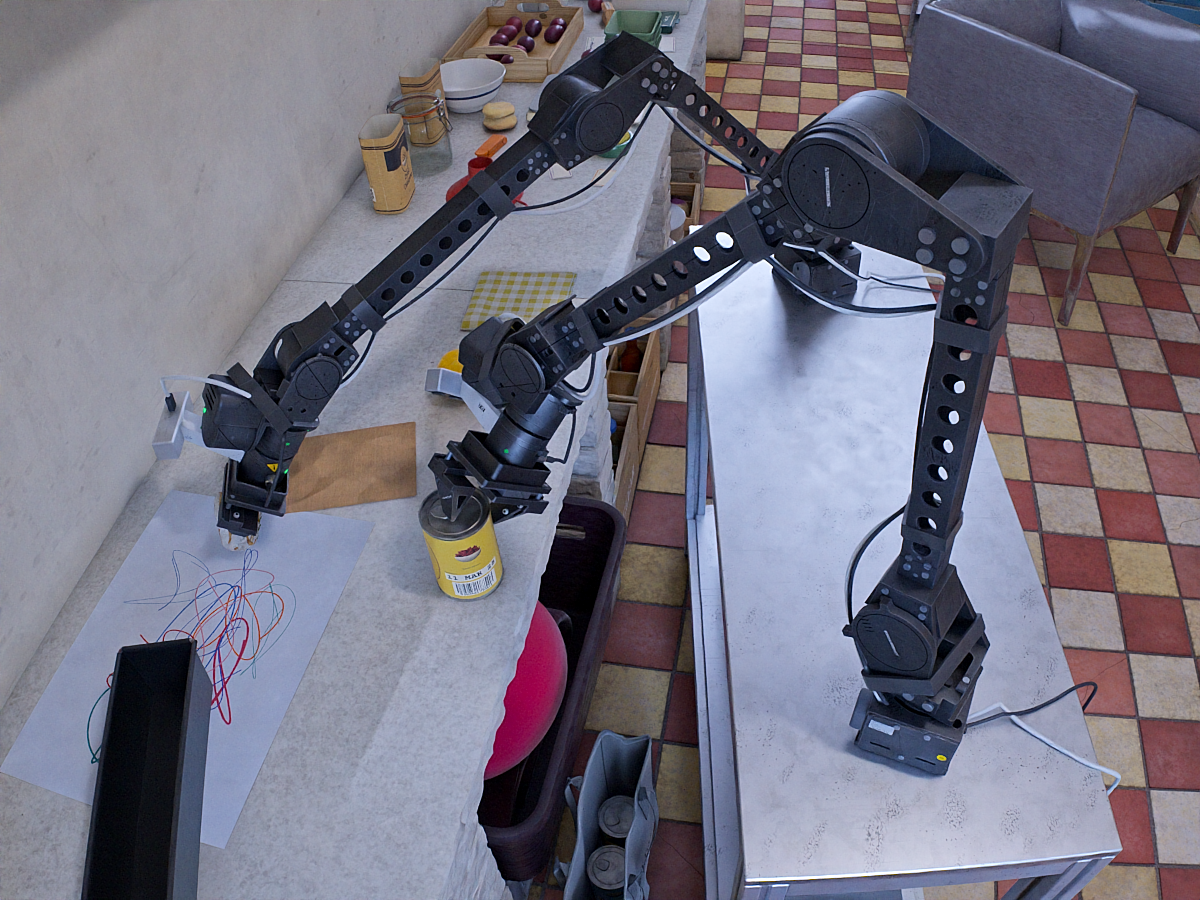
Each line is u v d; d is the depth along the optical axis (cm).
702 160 290.2
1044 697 86.3
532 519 110.5
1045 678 87.8
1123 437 220.8
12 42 85.0
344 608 102.5
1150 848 148.6
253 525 103.4
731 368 122.9
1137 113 242.4
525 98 192.7
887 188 50.8
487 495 94.7
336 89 159.3
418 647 98.5
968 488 106.0
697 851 156.7
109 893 75.2
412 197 164.9
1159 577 190.3
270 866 81.4
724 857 141.1
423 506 98.2
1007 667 89.0
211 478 117.9
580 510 153.4
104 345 108.0
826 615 95.0
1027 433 223.7
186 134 118.7
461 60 192.9
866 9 433.6
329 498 114.2
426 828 84.0
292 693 94.8
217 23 121.2
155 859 81.5
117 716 85.8
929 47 245.9
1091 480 212.0
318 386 96.4
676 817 161.4
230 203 131.9
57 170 95.5
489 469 92.8
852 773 82.5
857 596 96.4
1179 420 224.1
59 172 95.9
